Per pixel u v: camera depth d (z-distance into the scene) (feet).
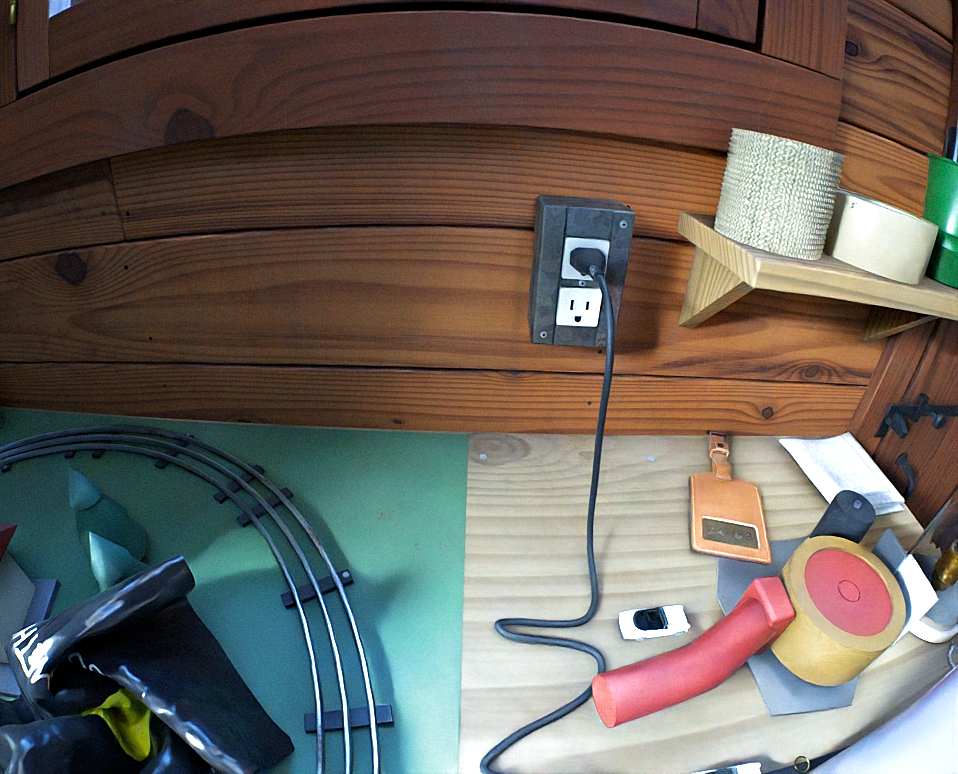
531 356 1.458
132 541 0.961
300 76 0.966
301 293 1.349
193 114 0.998
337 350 1.455
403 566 1.123
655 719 0.793
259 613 0.977
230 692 0.720
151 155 1.099
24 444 1.364
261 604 0.998
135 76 0.920
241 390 1.544
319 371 1.500
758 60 0.901
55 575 0.957
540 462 1.468
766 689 0.810
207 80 0.952
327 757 0.721
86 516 0.863
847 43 0.868
